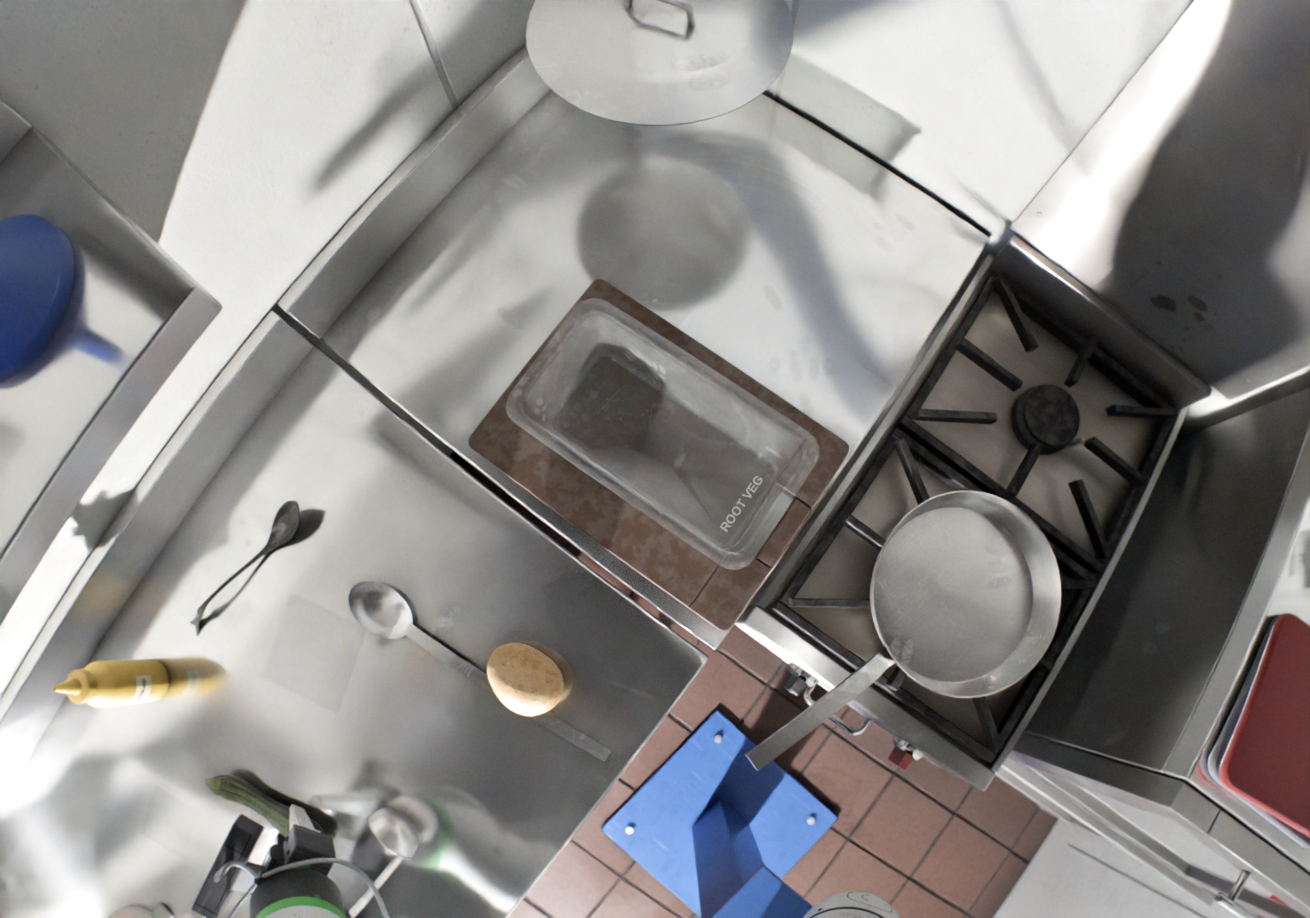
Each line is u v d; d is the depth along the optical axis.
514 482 0.885
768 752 0.736
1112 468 0.918
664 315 0.936
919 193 0.985
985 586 0.856
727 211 0.973
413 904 0.761
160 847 0.764
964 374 0.981
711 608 0.838
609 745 0.812
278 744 0.803
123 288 0.385
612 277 0.949
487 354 0.923
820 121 1.015
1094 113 0.688
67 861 0.751
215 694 0.816
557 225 0.967
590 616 0.848
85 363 0.373
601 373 0.904
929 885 1.563
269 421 0.901
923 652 0.838
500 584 0.855
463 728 0.814
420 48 0.770
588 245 0.960
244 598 0.846
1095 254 0.856
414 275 0.950
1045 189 0.826
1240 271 0.701
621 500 0.867
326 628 0.839
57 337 0.377
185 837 0.769
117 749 0.793
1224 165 0.613
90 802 0.773
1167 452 0.933
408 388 0.912
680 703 1.674
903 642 0.841
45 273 0.366
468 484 0.884
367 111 0.767
